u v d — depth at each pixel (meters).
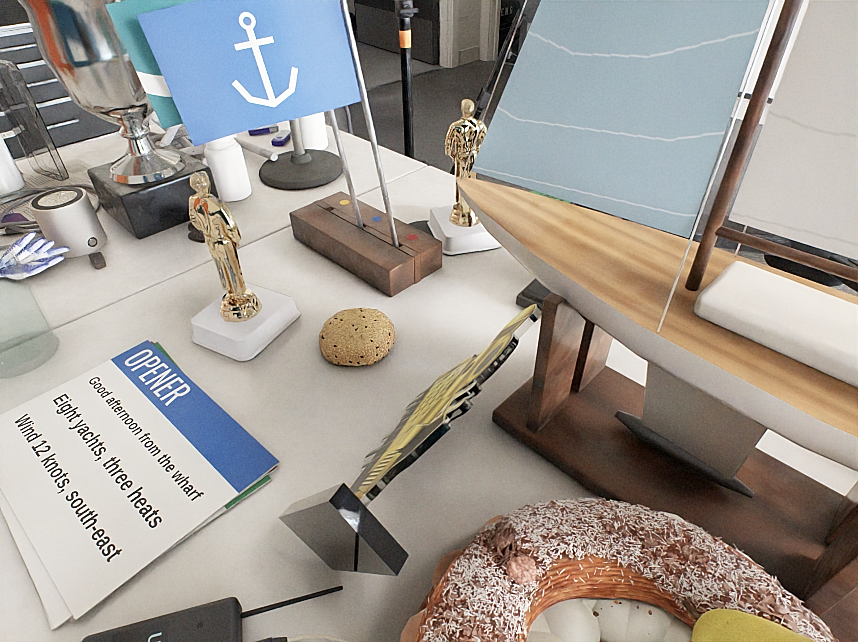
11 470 0.400
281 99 0.458
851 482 0.387
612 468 0.383
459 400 0.288
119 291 0.581
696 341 0.280
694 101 0.263
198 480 0.391
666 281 0.320
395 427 0.432
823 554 0.319
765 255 1.779
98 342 0.517
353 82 0.470
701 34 0.247
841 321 0.266
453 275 0.595
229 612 0.306
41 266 0.590
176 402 0.450
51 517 0.370
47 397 0.456
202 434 0.423
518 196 0.397
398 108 3.299
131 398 0.454
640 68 0.270
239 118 0.457
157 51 0.407
